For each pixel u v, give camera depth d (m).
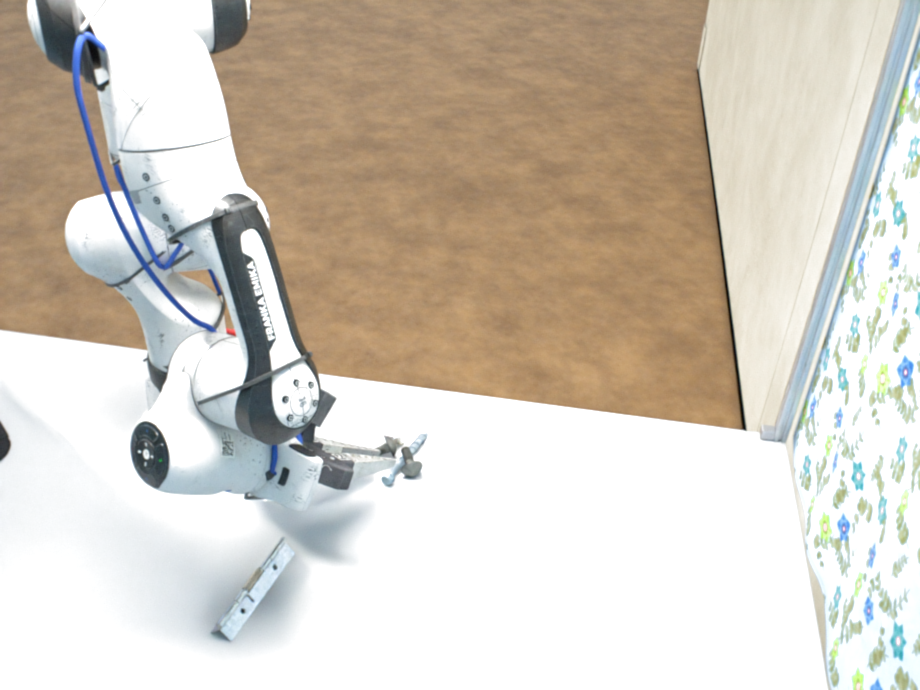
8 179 3.809
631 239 3.626
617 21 6.250
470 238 3.564
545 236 3.609
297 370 0.918
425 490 1.276
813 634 1.101
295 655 1.043
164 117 0.832
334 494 1.261
